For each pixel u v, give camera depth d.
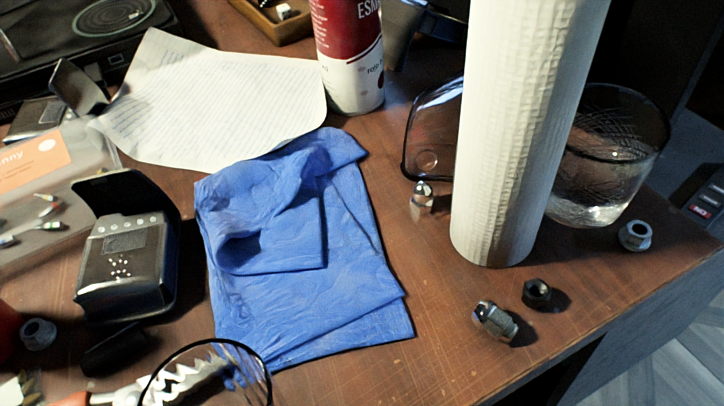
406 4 0.524
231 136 0.504
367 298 0.361
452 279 0.372
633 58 0.597
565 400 0.844
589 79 0.637
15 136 0.489
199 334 0.361
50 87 0.459
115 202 0.403
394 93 0.530
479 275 0.372
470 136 0.298
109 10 0.608
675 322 0.869
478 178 0.313
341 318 0.353
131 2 0.617
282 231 0.407
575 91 0.257
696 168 0.731
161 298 0.363
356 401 0.318
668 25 0.538
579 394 0.880
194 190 0.436
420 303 0.361
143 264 0.364
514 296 0.357
